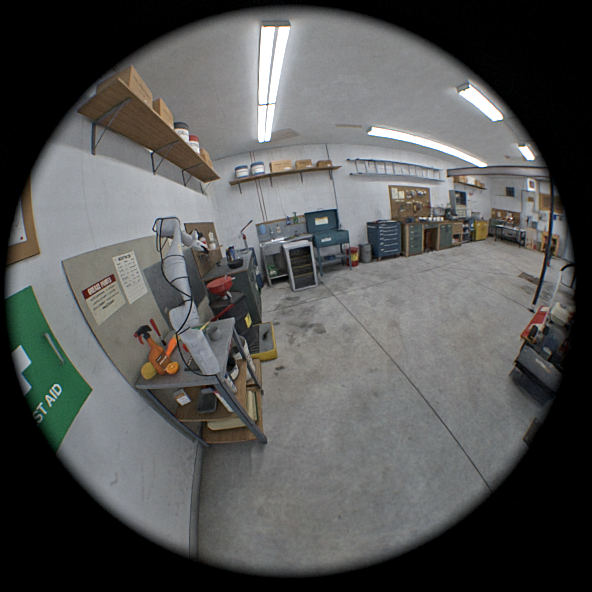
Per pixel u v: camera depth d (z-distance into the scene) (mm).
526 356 532
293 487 669
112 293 638
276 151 3163
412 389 1113
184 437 823
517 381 565
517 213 3161
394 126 2148
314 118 2048
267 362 1799
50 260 270
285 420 1157
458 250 3875
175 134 903
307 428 1066
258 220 3716
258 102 1421
